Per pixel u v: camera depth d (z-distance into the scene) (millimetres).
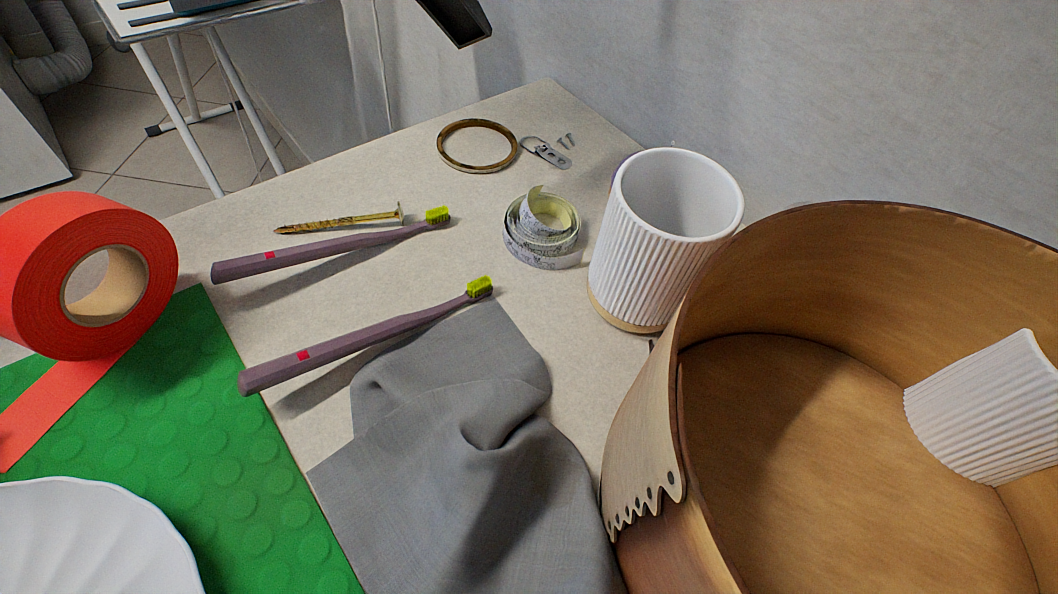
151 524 247
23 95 1578
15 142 1454
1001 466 272
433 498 259
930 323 282
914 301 278
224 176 1689
